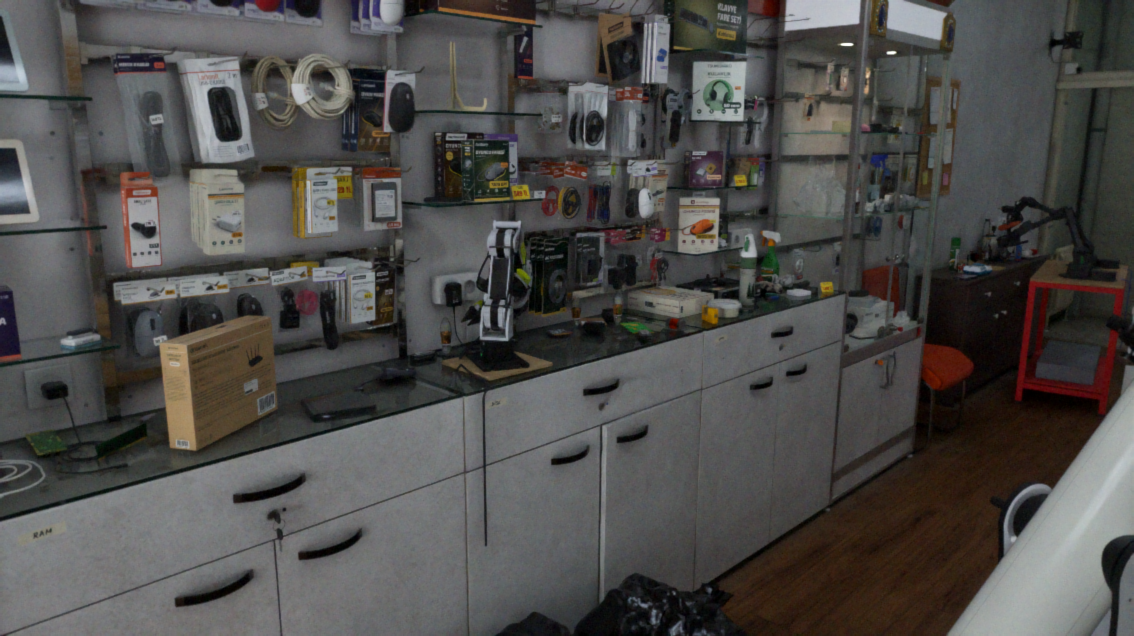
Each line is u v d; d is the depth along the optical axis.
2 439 1.687
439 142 2.304
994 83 5.535
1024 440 4.484
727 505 2.964
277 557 1.701
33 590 1.382
